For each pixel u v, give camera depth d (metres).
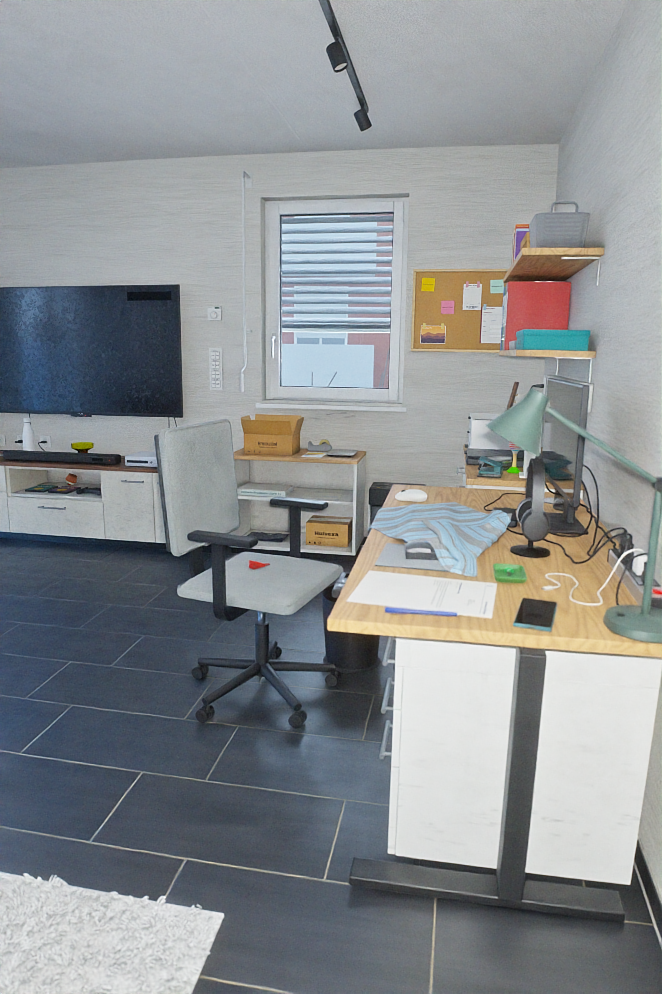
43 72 2.784
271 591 2.186
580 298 2.858
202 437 2.367
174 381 4.294
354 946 1.394
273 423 3.944
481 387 4.028
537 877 1.588
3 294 4.391
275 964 1.348
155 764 2.018
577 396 1.768
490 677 1.483
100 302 4.279
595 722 1.460
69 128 3.518
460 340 3.986
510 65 2.680
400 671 1.521
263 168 4.003
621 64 2.224
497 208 3.811
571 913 1.460
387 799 1.874
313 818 1.793
